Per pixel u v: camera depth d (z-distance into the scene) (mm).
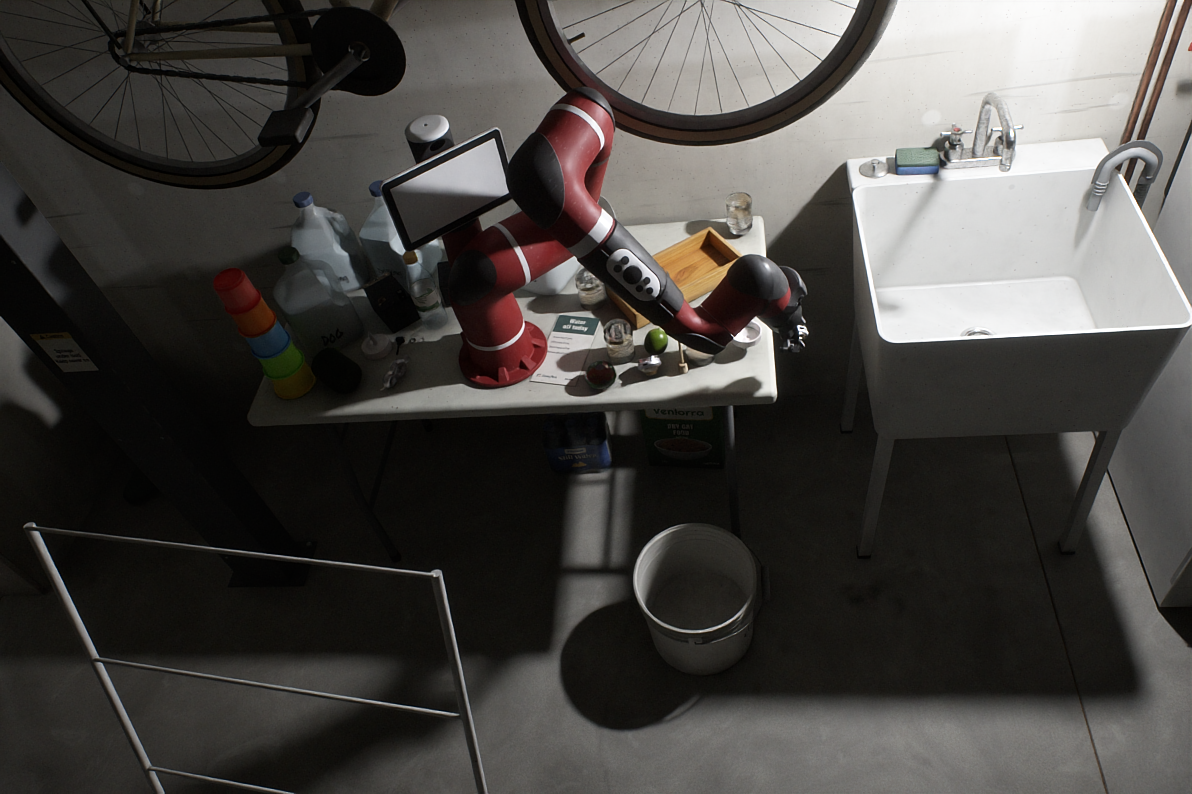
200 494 2300
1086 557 2321
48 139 2270
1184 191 1970
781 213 2292
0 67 1725
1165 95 1981
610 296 2136
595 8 1917
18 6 2003
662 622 2080
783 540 2487
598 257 1439
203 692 2442
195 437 2217
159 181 1906
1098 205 2021
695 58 1988
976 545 2390
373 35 1597
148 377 2054
